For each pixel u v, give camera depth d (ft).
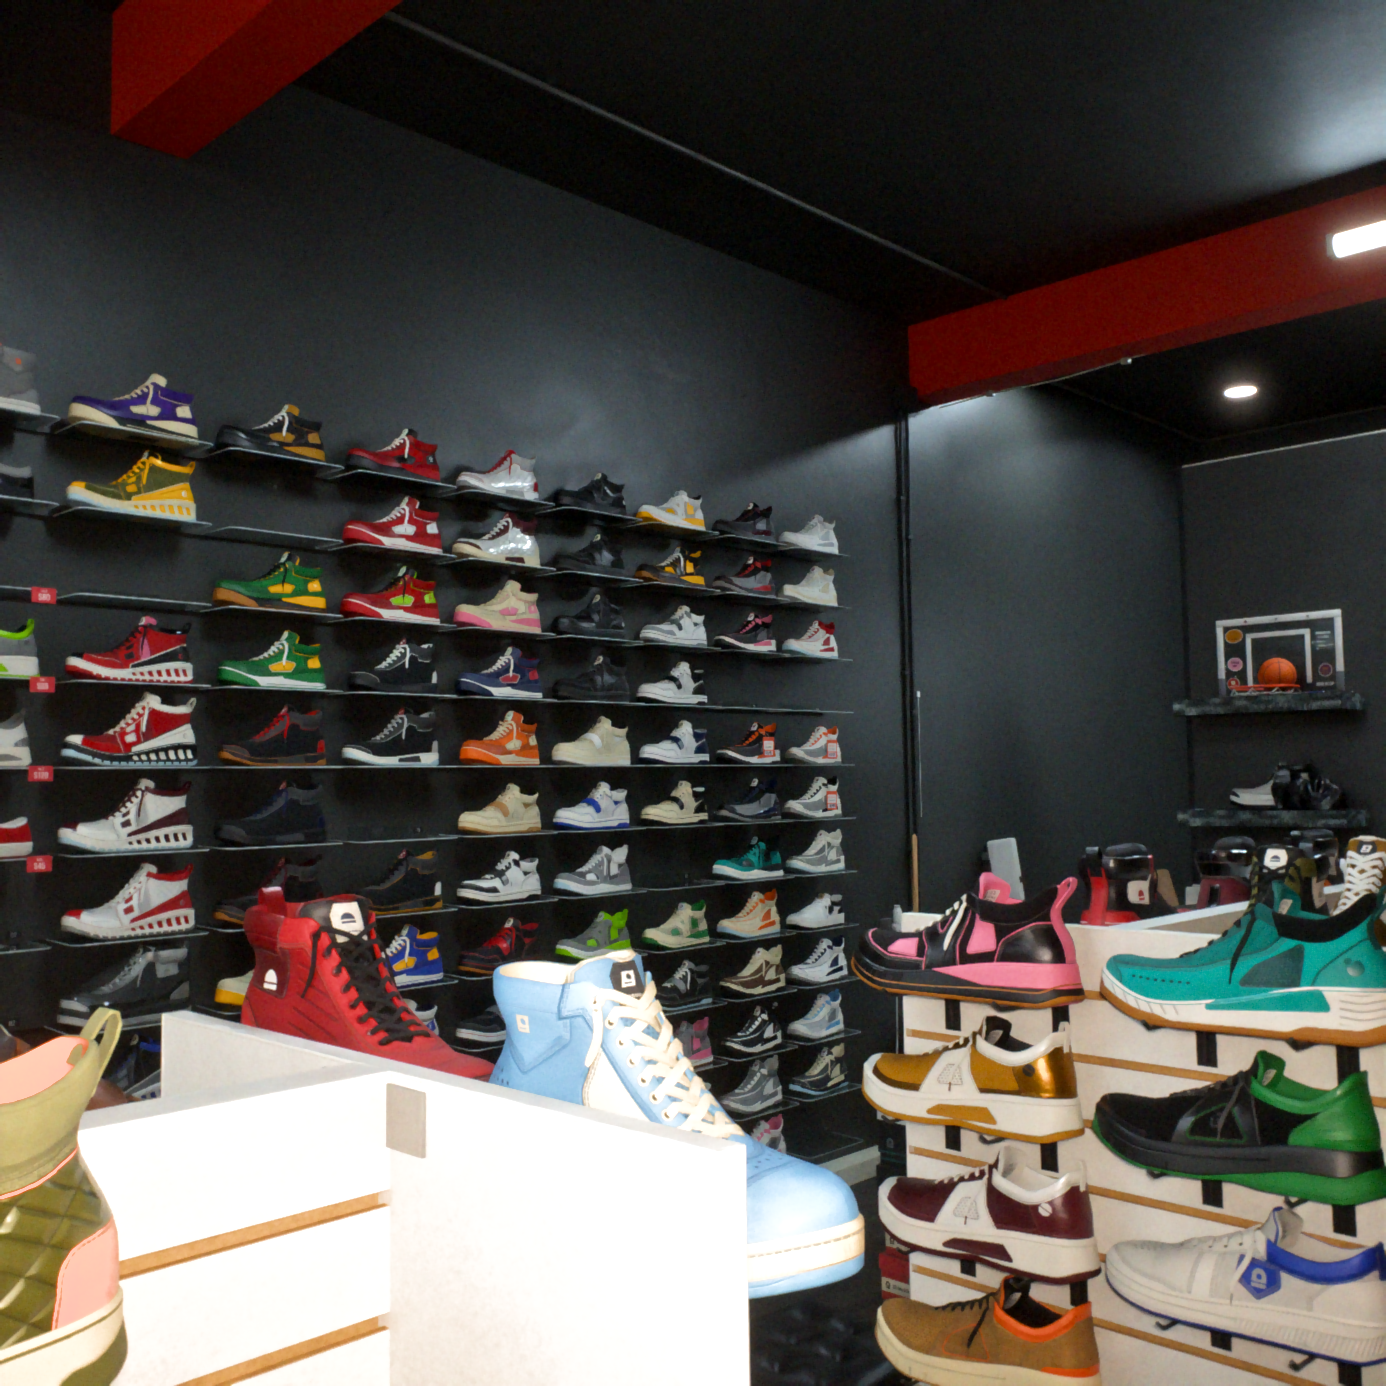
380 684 12.096
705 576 16.006
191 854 11.312
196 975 11.284
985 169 14.367
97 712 10.822
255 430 11.478
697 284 16.195
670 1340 2.234
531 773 13.958
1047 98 12.877
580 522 14.612
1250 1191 4.798
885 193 14.923
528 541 13.553
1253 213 15.599
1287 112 13.218
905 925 5.887
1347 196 15.142
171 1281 2.474
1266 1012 4.424
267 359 12.073
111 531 10.985
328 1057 2.994
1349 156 14.185
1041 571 21.640
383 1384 2.778
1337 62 12.297
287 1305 2.635
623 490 15.125
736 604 16.370
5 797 10.291
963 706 19.803
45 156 10.777
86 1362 1.960
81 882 10.658
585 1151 2.397
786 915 16.706
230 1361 2.546
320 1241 2.694
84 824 10.289
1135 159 14.183
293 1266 2.649
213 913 11.099
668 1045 2.729
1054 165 14.296
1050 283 17.732
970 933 5.270
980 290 17.951
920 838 18.839
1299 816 15.621
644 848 15.045
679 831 15.453
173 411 10.939
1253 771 16.778
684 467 15.854
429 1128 2.724
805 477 17.463
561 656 14.337
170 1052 3.533
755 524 15.967
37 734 10.484
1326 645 16.222
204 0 10.019
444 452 13.400
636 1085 2.577
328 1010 3.357
